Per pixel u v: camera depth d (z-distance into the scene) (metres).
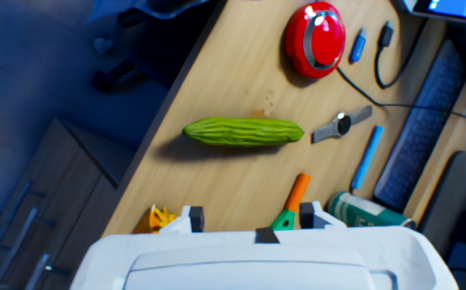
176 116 0.395
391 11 0.562
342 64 0.527
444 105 0.696
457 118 0.563
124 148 1.030
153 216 0.391
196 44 0.407
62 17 0.940
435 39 0.656
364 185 0.639
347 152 0.586
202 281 0.082
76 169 0.625
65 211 0.577
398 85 0.623
